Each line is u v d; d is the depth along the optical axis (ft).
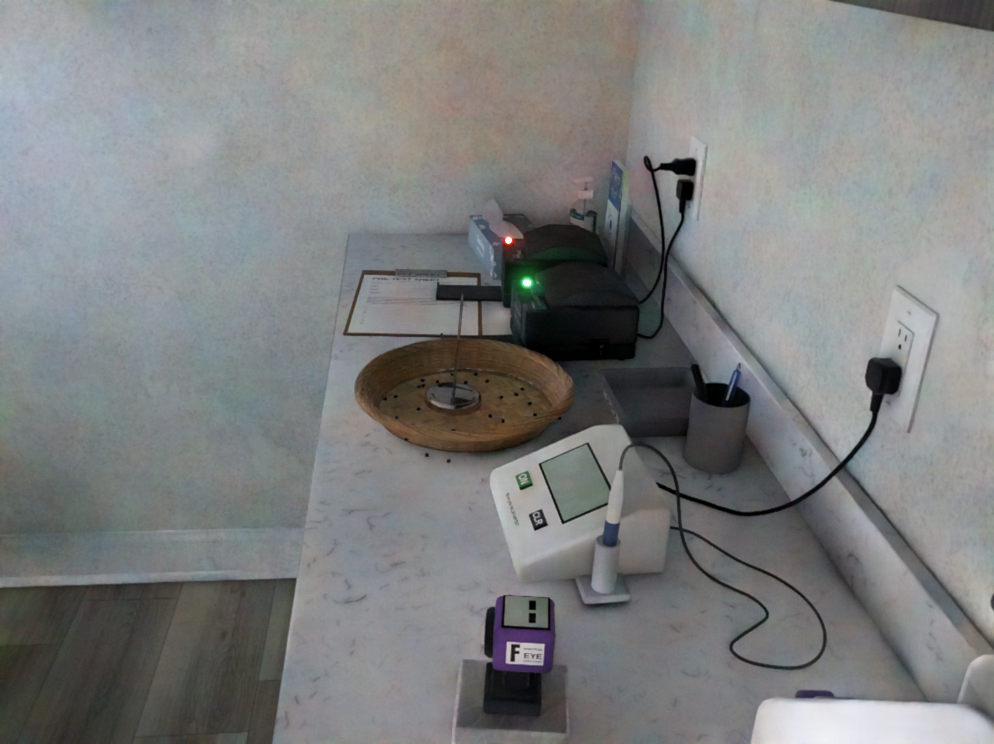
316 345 7.179
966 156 2.733
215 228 6.727
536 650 2.498
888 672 2.942
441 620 3.086
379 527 3.544
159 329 7.008
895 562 3.004
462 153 6.664
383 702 2.756
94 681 6.819
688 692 2.834
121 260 6.762
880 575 3.099
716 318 4.763
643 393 4.615
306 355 7.206
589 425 4.322
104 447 7.377
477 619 3.096
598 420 4.369
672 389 4.653
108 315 6.926
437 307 5.539
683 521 3.649
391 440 4.136
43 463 7.387
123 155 6.455
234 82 6.322
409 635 3.016
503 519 3.485
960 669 2.663
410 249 6.530
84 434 7.314
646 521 3.214
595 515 3.271
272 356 7.184
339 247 6.870
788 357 3.991
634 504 3.242
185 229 6.710
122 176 6.514
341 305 5.548
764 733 1.414
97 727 6.440
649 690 2.836
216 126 6.431
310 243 6.838
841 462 3.258
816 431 3.729
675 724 2.719
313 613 3.096
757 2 4.301
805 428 3.738
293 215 6.739
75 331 6.955
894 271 3.133
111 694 6.712
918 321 2.957
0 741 6.308
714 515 3.694
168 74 6.262
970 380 2.723
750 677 2.900
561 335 4.838
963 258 2.751
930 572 2.938
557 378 4.524
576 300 4.775
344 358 4.886
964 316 2.749
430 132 6.581
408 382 4.639
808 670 2.937
